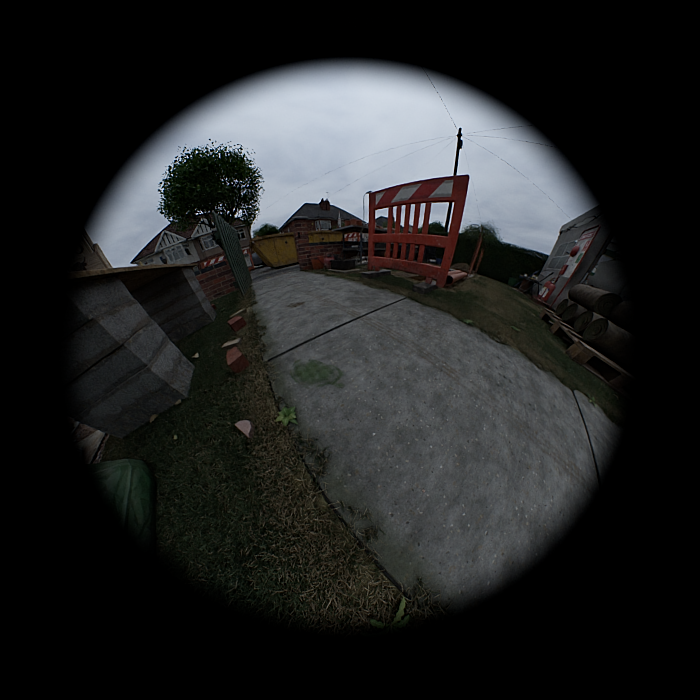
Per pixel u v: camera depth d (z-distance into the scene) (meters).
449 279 1.374
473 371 0.383
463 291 1.148
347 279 1.394
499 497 0.111
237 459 0.209
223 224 0.741
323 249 2.299
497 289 1.613
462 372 0.386
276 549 0.091
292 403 0.341
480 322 0.642
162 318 0.502
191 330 0.702
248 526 0.109
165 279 0.426
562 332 0.460
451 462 0.199
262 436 0.266
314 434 0.279
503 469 0.148
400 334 0.568
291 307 0.853
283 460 0.225
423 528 0.116
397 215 0.895
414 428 0.275
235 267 0.986
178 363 0.333
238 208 5.126
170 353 0.300
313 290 1.124
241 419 0.284
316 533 0.121
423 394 0.343
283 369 0.438
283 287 1.342
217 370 0.422
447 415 0.285
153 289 0.391
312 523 0.136
